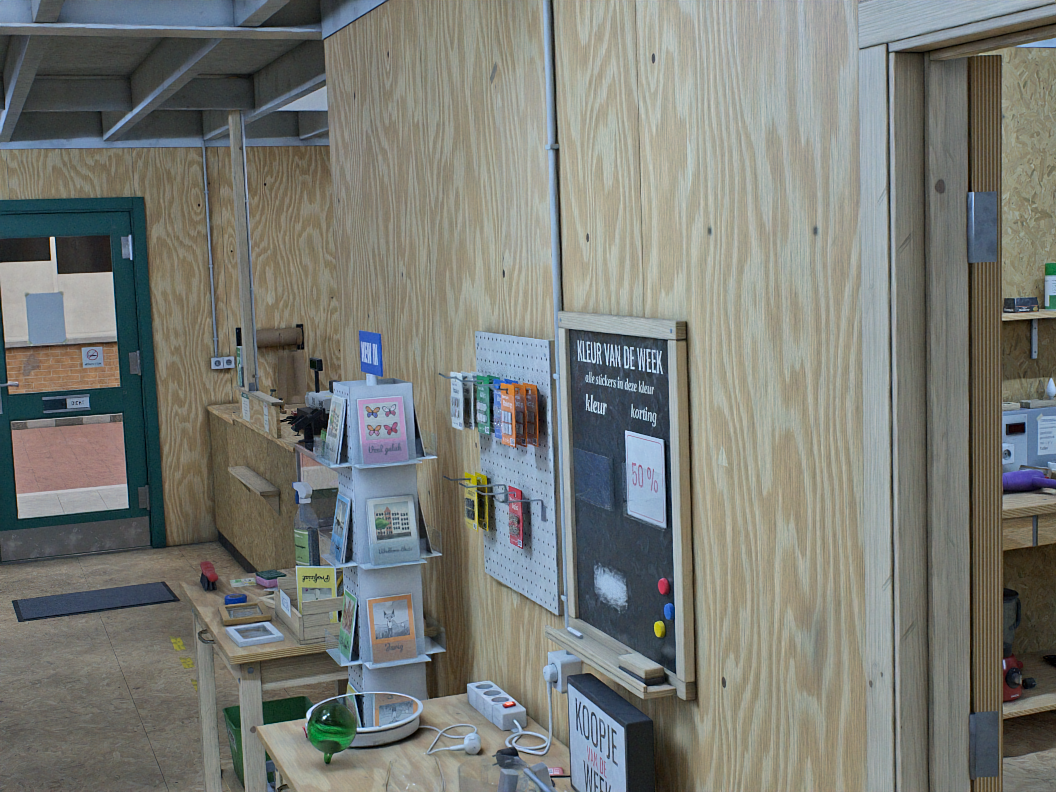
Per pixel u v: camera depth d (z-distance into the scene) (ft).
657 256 7.957
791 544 6.863
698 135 7.417
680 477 7.752
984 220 6.028
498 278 10.346
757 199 6.918
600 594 8.949
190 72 17.811
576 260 9.009
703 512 7.675
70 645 21.943
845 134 6.197
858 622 6.382
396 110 12.396
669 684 8.032
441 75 11.199
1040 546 18.139
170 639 22.071
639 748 7.992
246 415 24.947
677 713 8.150
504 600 10.741
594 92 8.571
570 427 9.167
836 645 6.563
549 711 9.487
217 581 14.353
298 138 29.303
